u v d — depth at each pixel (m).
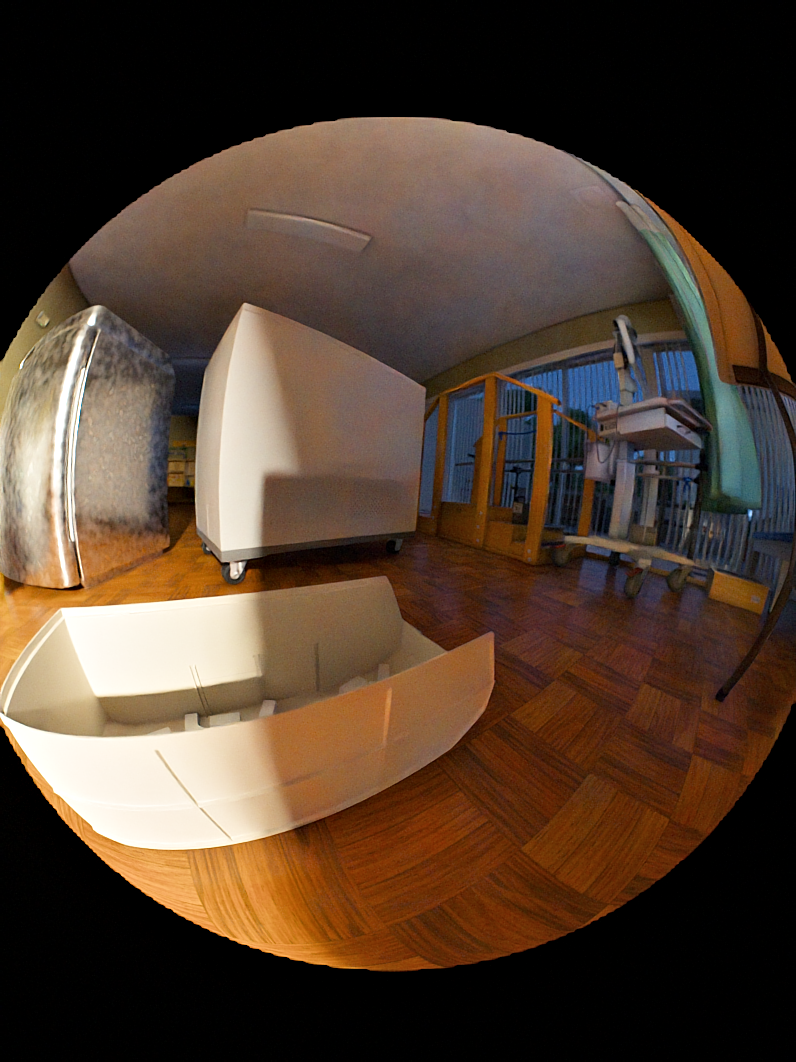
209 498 0.770
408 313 2.841
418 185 0.834
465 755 0.269
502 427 2.313
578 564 1.422
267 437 0.722
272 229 1.207
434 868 0.126
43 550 0.360
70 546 0.436
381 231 1.431
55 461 0.348
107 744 0.067
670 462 1.206
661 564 1.403
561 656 0.489
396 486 1.219
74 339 0.256
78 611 0.170
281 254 1.628
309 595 0.342
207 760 0.110
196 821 0.104
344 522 1.023
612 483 1.170
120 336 0.444
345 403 0.909
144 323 2.052
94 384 0.414
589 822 0.139
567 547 1.299
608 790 0.172
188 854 0.085
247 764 0.127
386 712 0.191
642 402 0.748
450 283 2.150
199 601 0.263
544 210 0.811
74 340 0.257
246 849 0.119
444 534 2.046
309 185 0.768
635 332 0.830
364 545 1.563
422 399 1.244
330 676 0.386
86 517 0.502
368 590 0.398
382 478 1.138
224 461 0.641
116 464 0.619
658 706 0.283
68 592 0.456
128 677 0.208
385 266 1.950
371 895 0.096
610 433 1.016
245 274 1.823
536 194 0.652
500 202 0.879
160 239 0.761
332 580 0.909
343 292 2.410
